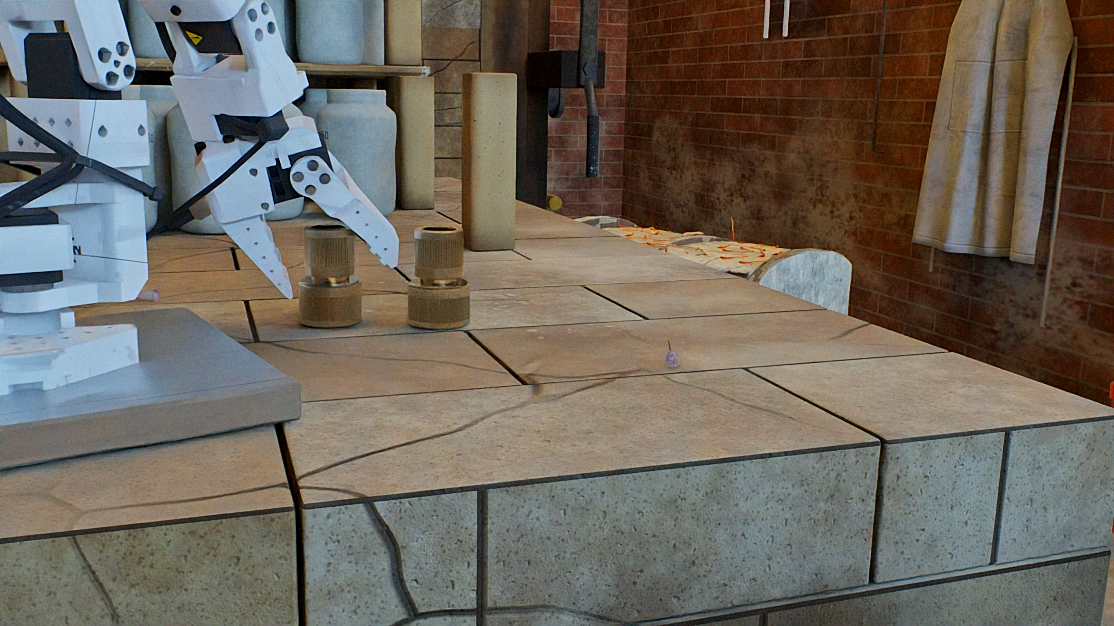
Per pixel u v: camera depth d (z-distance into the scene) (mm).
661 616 393
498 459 381
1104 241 2270
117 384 407
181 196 927
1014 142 2446
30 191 394
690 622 397
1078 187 2330
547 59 1985
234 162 531
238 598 336
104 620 323
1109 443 454
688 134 4149
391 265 599
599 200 4796
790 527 405
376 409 437
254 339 592
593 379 494
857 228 3117
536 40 2104
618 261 837
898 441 415
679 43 4187
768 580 407
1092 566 465
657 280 756
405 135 1144
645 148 4550
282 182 548
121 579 322
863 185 3079
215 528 329
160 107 979
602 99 4702
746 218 3743
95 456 376
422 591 358
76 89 424
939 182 2612
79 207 443
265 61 508
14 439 357
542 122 2143
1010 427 434
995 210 2478
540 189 2171
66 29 1071
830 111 3220
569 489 369
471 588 364
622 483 376
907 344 574
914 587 432
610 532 378
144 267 456
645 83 4518
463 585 363
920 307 2861
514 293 696
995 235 2484
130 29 1153
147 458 375
